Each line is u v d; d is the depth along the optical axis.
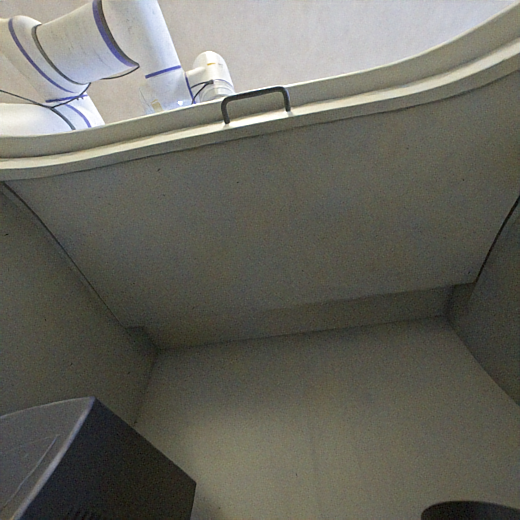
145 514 0.387
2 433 0.307
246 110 0.465
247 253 0.559
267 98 0.454
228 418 0.684
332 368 0.738
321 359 0.765
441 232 0.531
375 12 1.940
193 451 0.637
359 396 0.668
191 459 0.625
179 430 0.681
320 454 0.588
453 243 0.548
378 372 0.706
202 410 0.712
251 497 0.554
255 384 0.742
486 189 0.477
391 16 1.958
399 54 2.066
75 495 0.291
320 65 2.091
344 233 0.531
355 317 0.805
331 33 1.980
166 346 0.886
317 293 0.634
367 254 0.564
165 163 0.444
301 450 0.600
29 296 0.485
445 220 0.514
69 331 0.554
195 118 0.472
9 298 0.457
